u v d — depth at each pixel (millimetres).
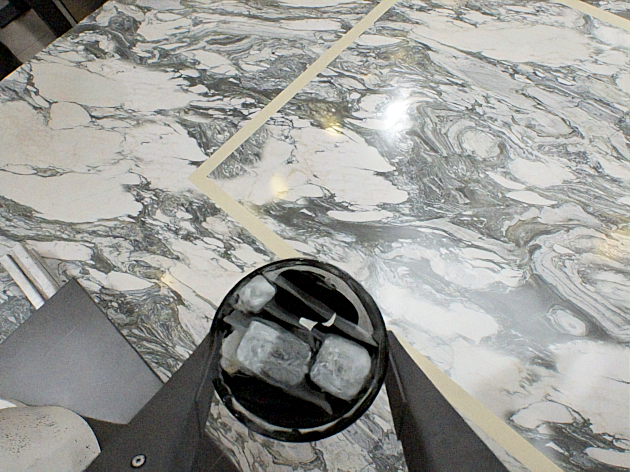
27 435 323
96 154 549
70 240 499
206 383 149
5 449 296
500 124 499
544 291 414
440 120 511
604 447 356
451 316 414
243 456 384
